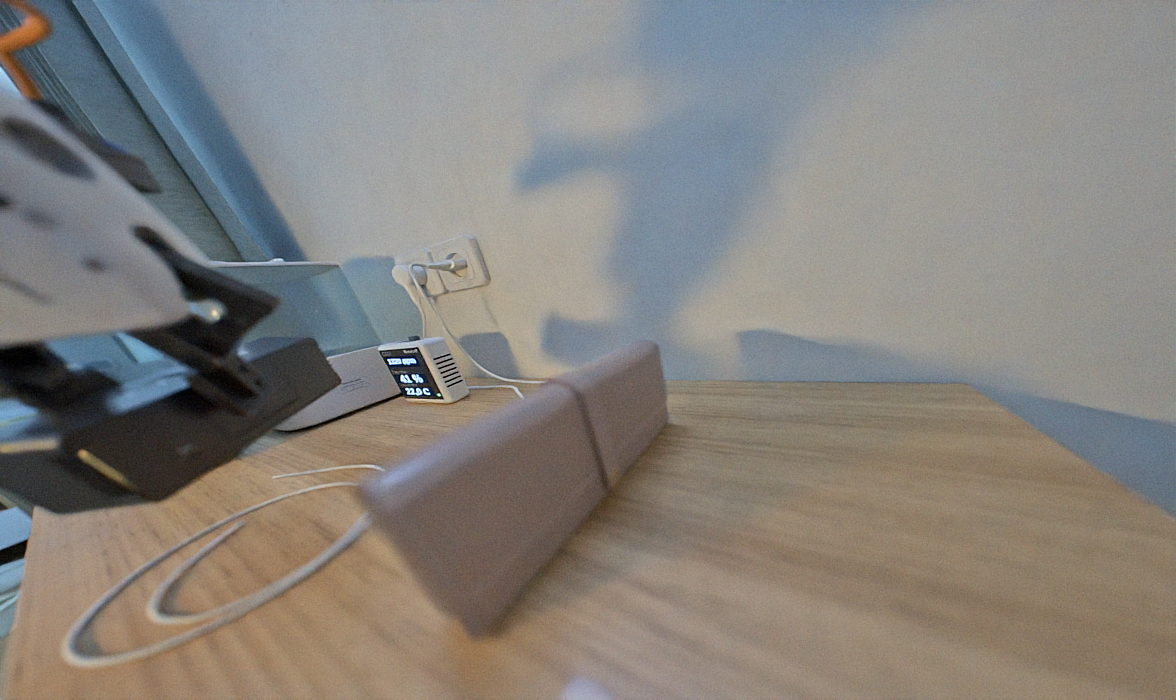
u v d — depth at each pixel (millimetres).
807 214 240
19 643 144
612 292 344
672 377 359
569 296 371
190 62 484
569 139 291
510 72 288
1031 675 83
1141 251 181
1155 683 78
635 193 287
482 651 110
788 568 121
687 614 111
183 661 123
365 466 261
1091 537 115
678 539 143
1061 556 110
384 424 363
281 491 246
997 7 167
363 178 433
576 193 312
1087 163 176
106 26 408
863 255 237
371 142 398
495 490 111
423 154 371
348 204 472
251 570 166
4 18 398
